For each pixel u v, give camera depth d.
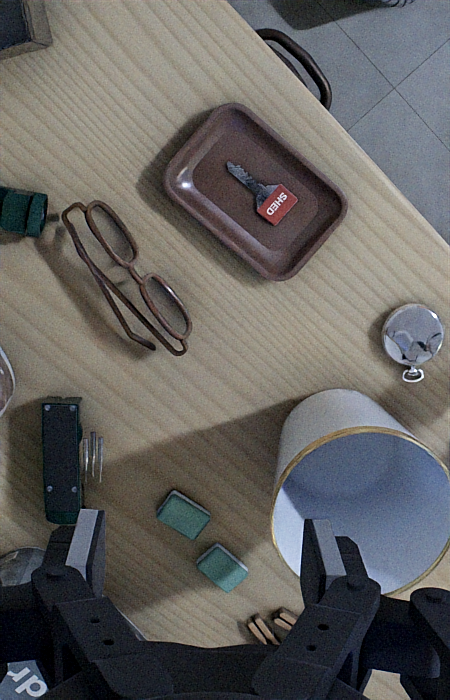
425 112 1.639
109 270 0.702
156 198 0.699
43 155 0.676
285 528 0.657
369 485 0.763
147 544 0.752
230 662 0.189
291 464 0.604
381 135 1.633
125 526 0.745
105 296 0.682
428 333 0.747
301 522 0.696
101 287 0.679
